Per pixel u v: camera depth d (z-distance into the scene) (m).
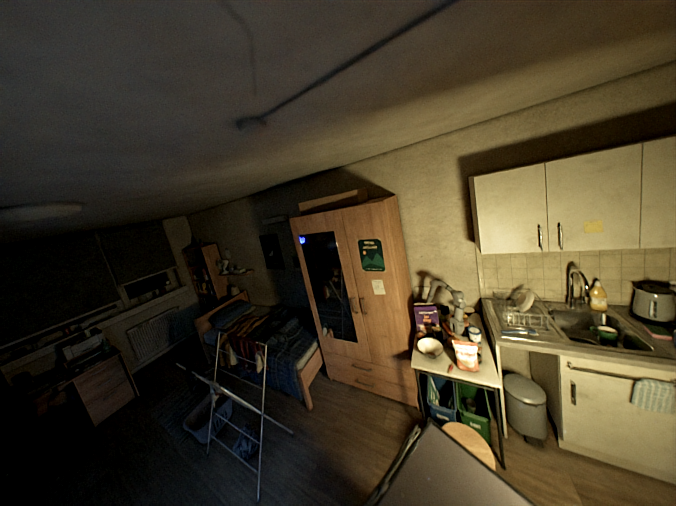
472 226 1.812
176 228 4.103
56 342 2.701
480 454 1.192
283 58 0.470
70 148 0.651
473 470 0.730
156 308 3.688
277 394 2.373
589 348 1.209
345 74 0.585
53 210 1.207
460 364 1.421
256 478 1.655
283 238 3.027
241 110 0.653
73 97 0.446
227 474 1.724
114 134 0.627
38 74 0.374
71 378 2.355
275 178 2.118
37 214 1.172
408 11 0.417
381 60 0.557
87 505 1.726
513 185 1.382
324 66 0.529
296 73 0.532
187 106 0.569
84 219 2.015
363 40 0.469
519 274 1.721
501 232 1.476
